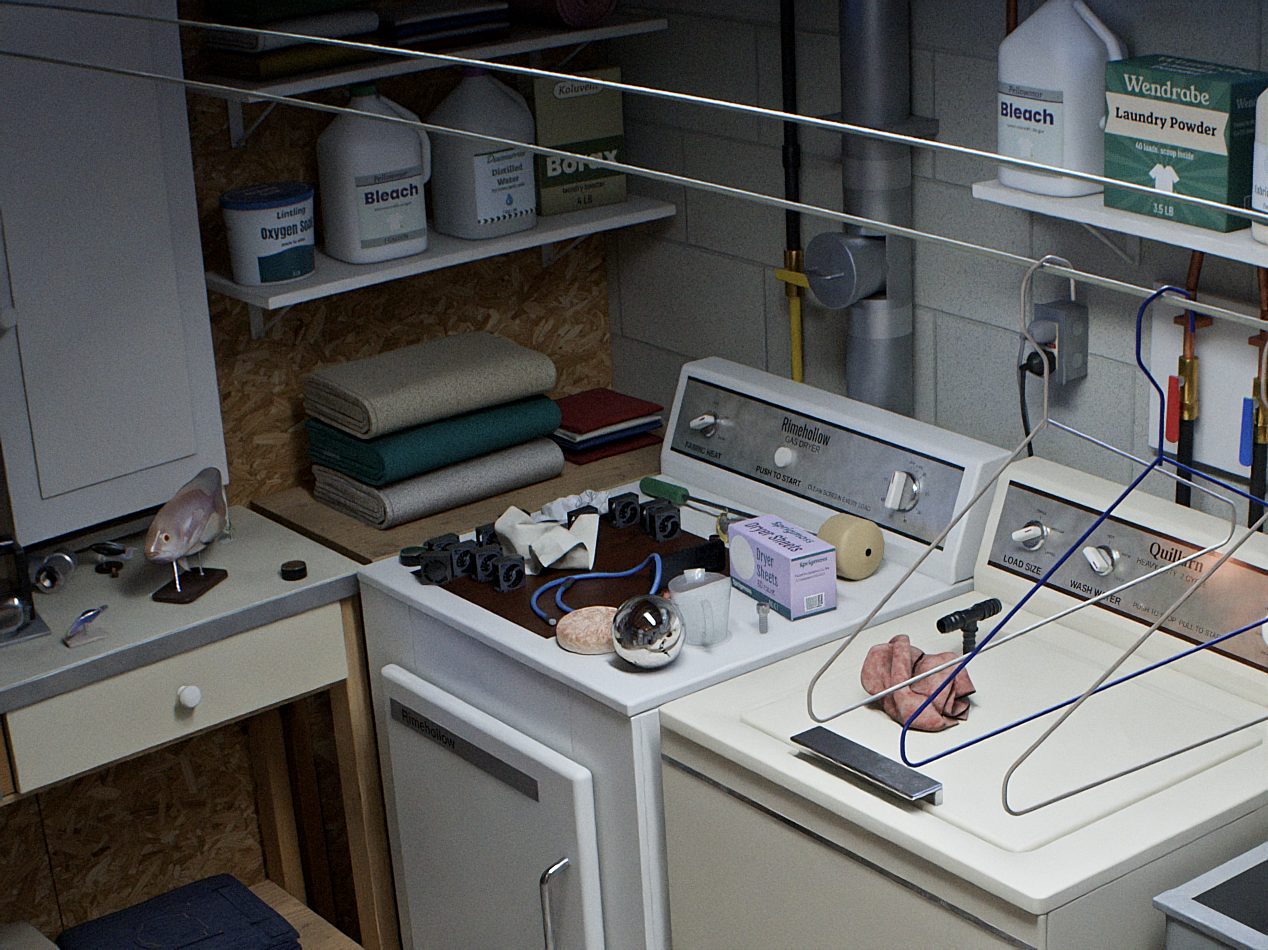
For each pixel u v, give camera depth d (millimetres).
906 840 2696
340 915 4252
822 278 3370
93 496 3443
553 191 3767
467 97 3567
